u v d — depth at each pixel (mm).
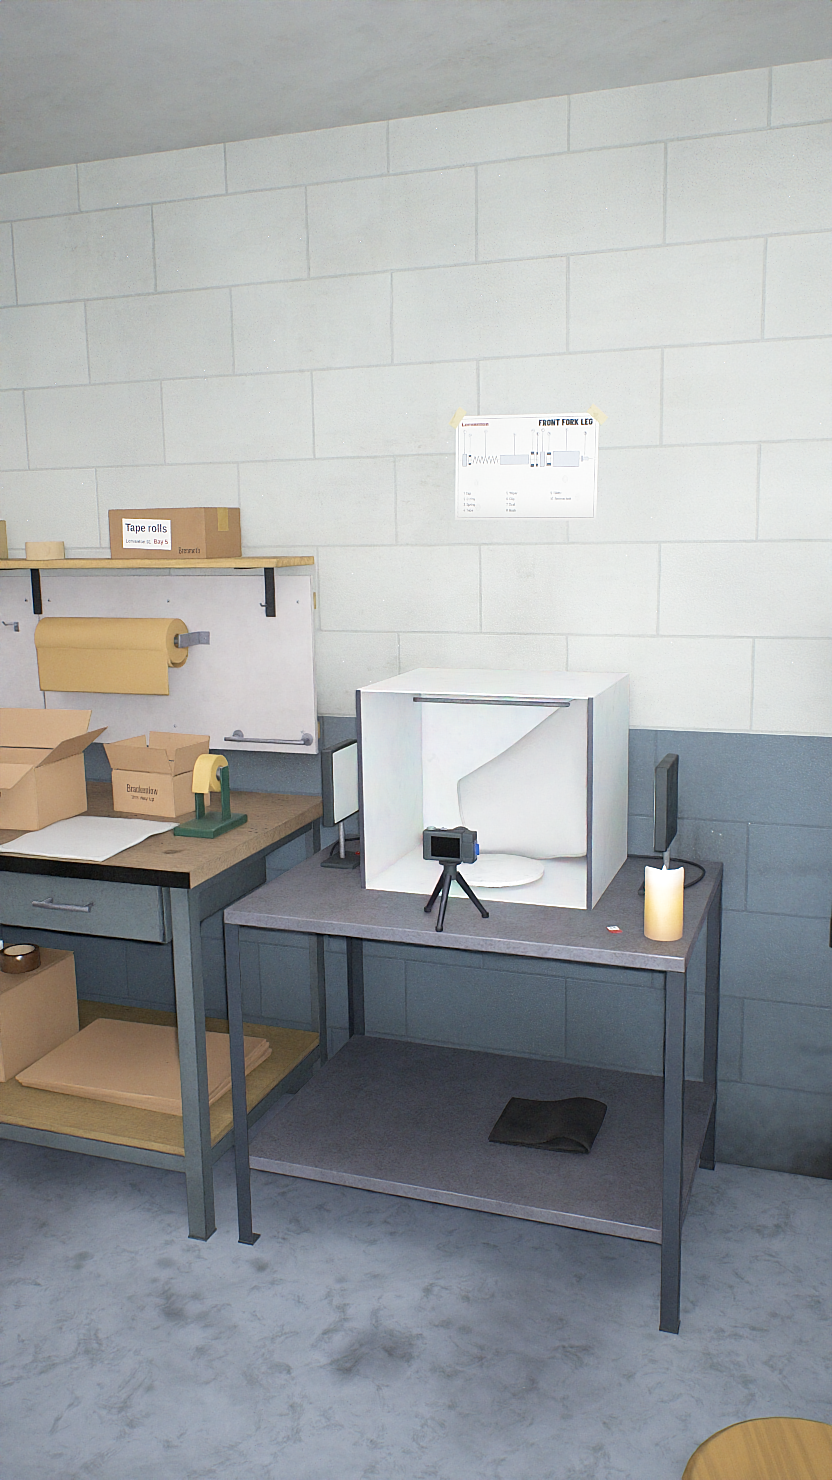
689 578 2847
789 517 2748
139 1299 2557
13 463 3437
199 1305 2534
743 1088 3011
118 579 3342
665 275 2752
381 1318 2483
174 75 2599
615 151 2745
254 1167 2710
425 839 2497
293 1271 2644
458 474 2993
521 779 2900
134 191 3168
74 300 3283
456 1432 2167
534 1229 2786
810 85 2587
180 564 3050
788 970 2923
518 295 2873
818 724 2803
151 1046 3188
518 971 3166
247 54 2490
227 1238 2771
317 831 3250
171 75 2598
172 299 3183
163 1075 3017
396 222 2944
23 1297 2571
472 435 2965
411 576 3084
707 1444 1507
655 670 2911
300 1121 2863
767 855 2894
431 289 2942
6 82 2623
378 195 2948
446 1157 2689
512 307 2883
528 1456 2109
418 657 3115
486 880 2712
